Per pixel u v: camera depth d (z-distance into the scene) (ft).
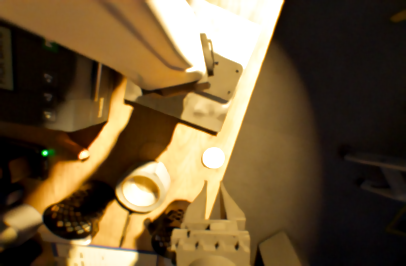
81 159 1.135
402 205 4.998
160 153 1.124
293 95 3.855
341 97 3.877
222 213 0.639
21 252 1.290
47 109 0.669
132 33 0.176
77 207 0.923
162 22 0.185
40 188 1.215
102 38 0.172
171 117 1.039
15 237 1.260
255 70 0.949
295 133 4.176
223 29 0.840
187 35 0.315
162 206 1.278
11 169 0.975
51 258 1.471
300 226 5.249
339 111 3.991
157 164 1.131
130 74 0.317
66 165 1.150
